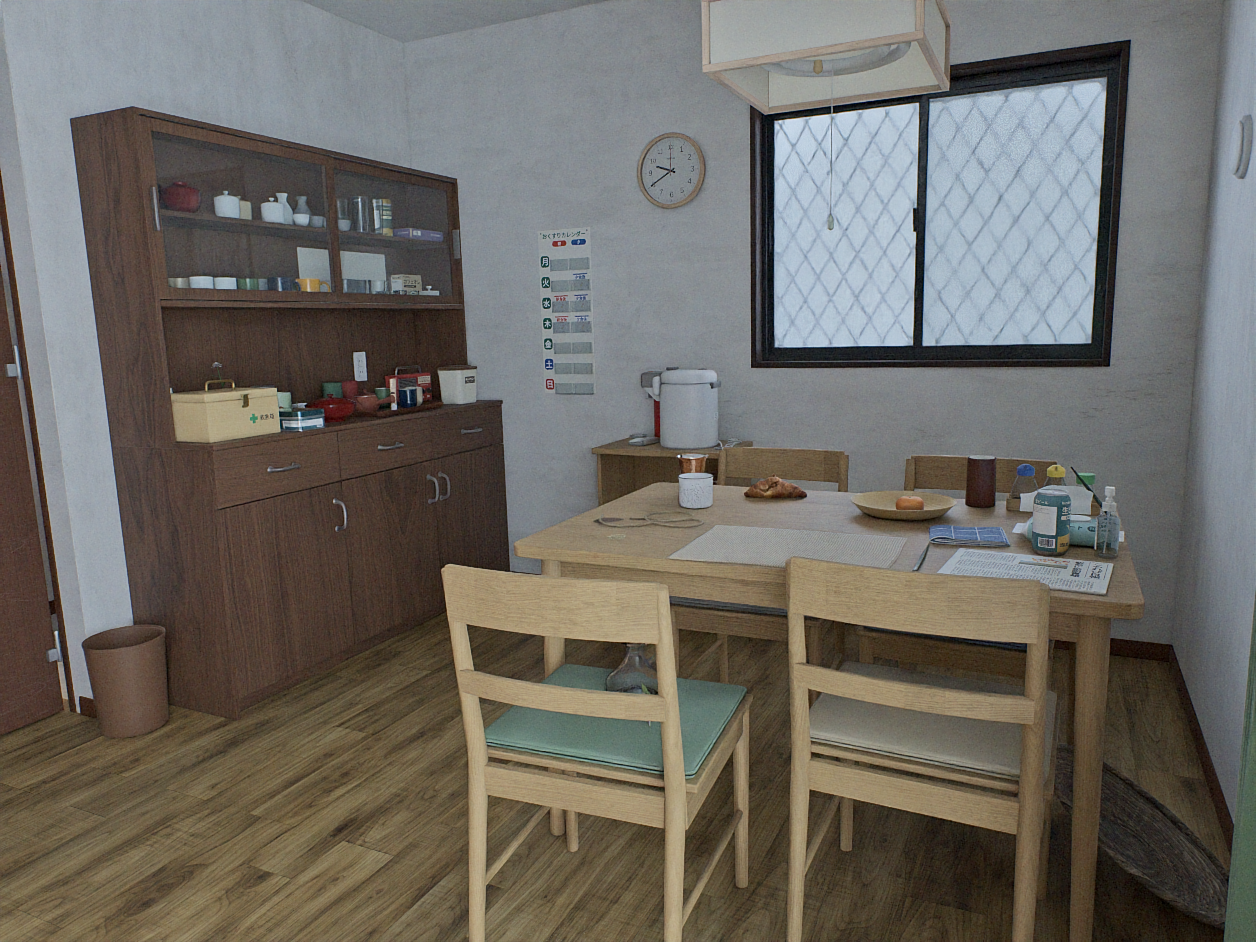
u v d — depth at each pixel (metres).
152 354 2.601
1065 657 3.026
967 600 1.310
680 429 3.265
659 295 3.538
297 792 2.273
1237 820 0.984
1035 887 1.391
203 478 2.593
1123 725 2.517
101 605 2.749
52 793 2.301
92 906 1.838
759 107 2.056
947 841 1.984
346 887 1.878
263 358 3.251
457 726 2.626
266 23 3.204
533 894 1.838
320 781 2.325
